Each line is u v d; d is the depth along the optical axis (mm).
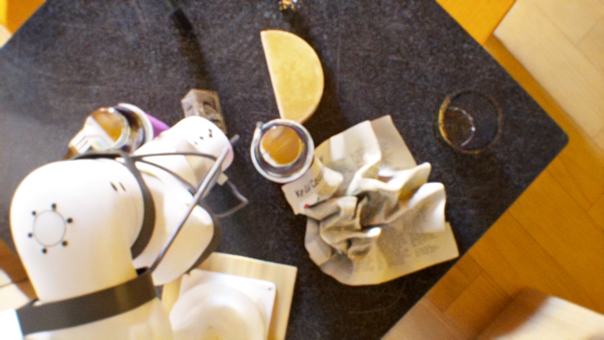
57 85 843
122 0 849
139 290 379
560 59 1617
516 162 847
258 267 826
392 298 836
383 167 843
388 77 850
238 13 851
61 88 842
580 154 1606
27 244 361
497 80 852
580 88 1614
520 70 1613
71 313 355
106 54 845
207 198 839
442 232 835
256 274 826
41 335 363
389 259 837
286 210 839
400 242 835
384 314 835
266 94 846
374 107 847
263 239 837
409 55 851
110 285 363
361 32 852
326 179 761
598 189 1602
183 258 503
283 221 839
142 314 375
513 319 1489
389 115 847
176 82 845
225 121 844
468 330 1580
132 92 844
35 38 845
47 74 843
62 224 359
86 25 847
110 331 360
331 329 833
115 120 621
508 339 1422
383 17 853
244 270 826
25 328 361
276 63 818
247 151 842
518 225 1594
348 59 850
